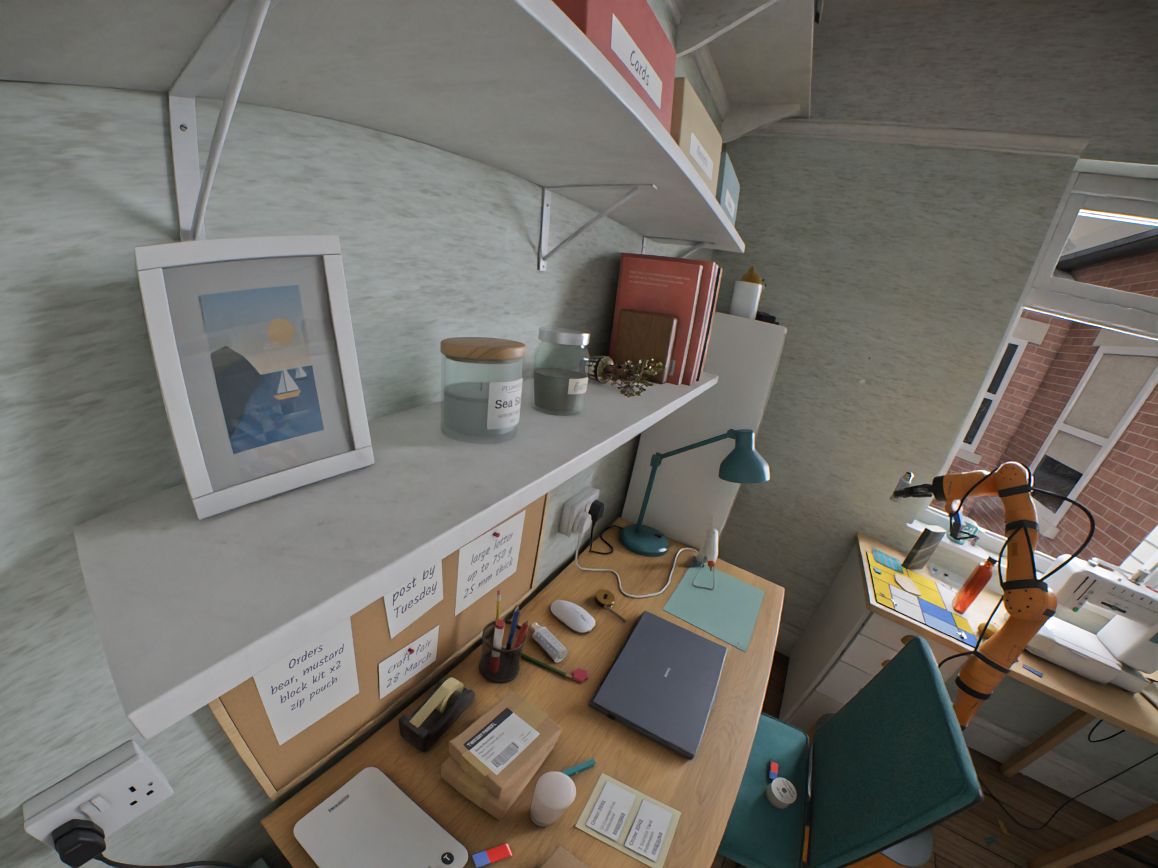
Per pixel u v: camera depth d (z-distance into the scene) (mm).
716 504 1130
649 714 696
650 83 270
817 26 700
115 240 217
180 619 196
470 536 294
